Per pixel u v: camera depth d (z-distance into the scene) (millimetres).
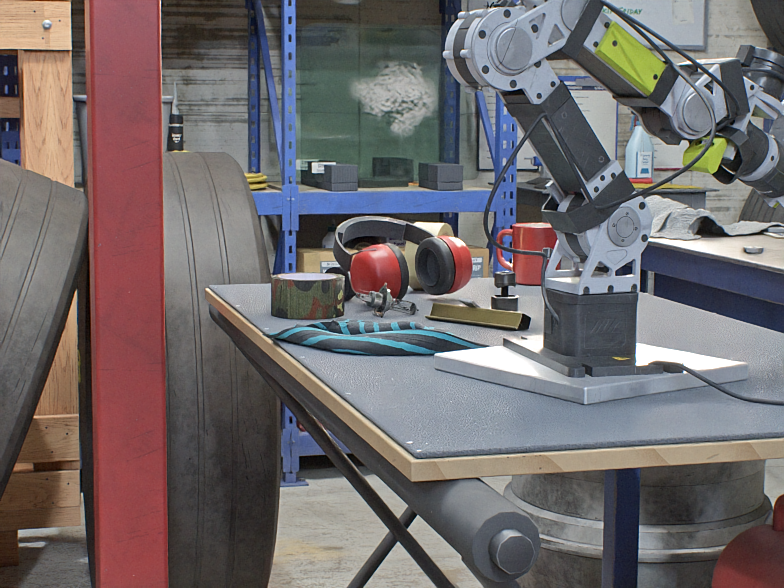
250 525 2679
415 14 4966
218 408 2619
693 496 2884
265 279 2709
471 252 4483
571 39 1514
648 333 1915
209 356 2625
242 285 2387
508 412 1420
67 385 3591
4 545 3579
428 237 2272
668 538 2867
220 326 2395
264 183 4361
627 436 1320
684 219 2482
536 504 3005
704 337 1885
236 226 2756
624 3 5141
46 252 2681
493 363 1582
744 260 2094
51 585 3454
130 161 2112
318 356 1725
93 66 2083
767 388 1549
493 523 1166
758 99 1634
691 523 2890
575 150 1536
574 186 1577
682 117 1586
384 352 1727
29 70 3476
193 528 2651
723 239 2412
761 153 1655
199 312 2644
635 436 1321
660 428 1354
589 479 2904
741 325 1990
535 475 3002
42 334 2590
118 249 2123
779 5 4960
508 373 1543
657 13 5178
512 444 1286
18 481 3567
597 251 1560
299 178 4930
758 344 1833
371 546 3775
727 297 2331
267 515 2680
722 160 1644
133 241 2127
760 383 1576
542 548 2962
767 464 4664
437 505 1255
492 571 1171
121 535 2176
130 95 2101
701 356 1635
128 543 2181
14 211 2722
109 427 2152
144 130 2112
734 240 2396
